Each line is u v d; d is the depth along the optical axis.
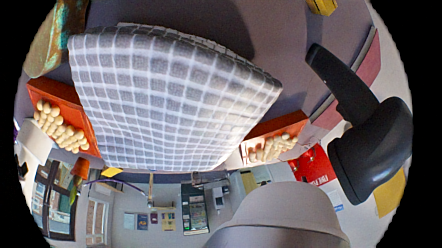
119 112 0.066
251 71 0.056
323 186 0.989
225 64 0.051
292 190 0.054
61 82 0.064
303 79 0.138
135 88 0.056
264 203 0.054
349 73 0.058
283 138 0.196
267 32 0.088
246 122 0.091
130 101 0.061
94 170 1.945
